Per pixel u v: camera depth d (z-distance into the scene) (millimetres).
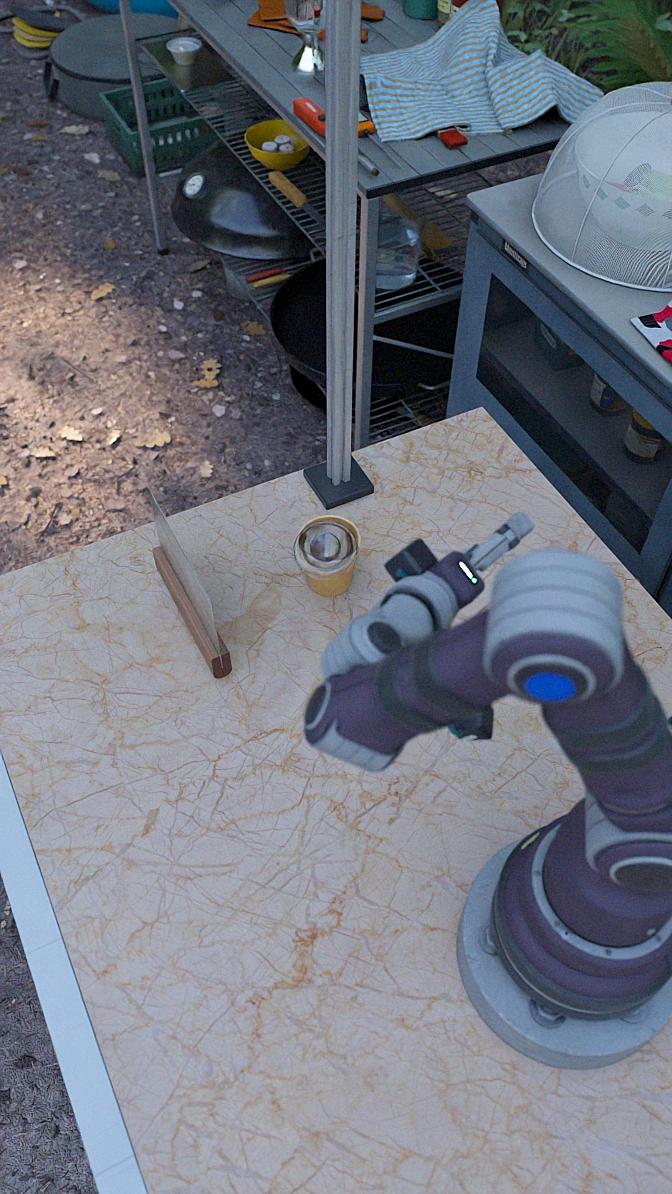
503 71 1578
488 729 624
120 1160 672
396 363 2078
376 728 495
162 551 963
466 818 830
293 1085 700
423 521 1042
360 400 1799
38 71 3427
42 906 782
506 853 762
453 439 1122
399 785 849
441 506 1056
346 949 761
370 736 501
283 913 778
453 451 1110
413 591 607
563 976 635
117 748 868
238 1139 678
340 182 780
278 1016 729
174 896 785
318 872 799
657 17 3185
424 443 1117
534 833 708
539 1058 702
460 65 1621
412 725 484
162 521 897
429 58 1714
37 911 779
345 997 738
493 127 1570
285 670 922
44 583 983
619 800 495
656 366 1174
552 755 869
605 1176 667
